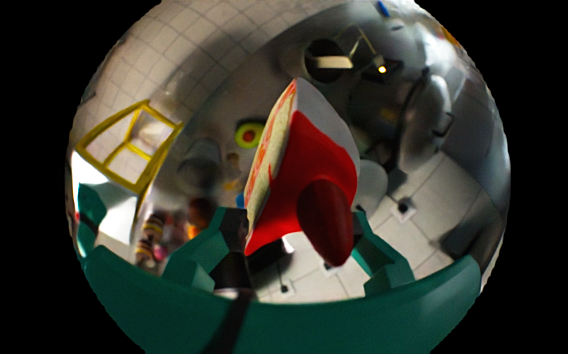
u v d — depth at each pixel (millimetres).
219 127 377
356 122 456
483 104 274
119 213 368
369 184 324
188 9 407
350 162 72
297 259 742
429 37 304
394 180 620
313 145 59
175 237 565
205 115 342
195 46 667
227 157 429
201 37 637
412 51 389
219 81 908
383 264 54
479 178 313
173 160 378
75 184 175
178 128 881
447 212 399
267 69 322
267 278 785
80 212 173
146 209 428
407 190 560
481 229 243
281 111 73
